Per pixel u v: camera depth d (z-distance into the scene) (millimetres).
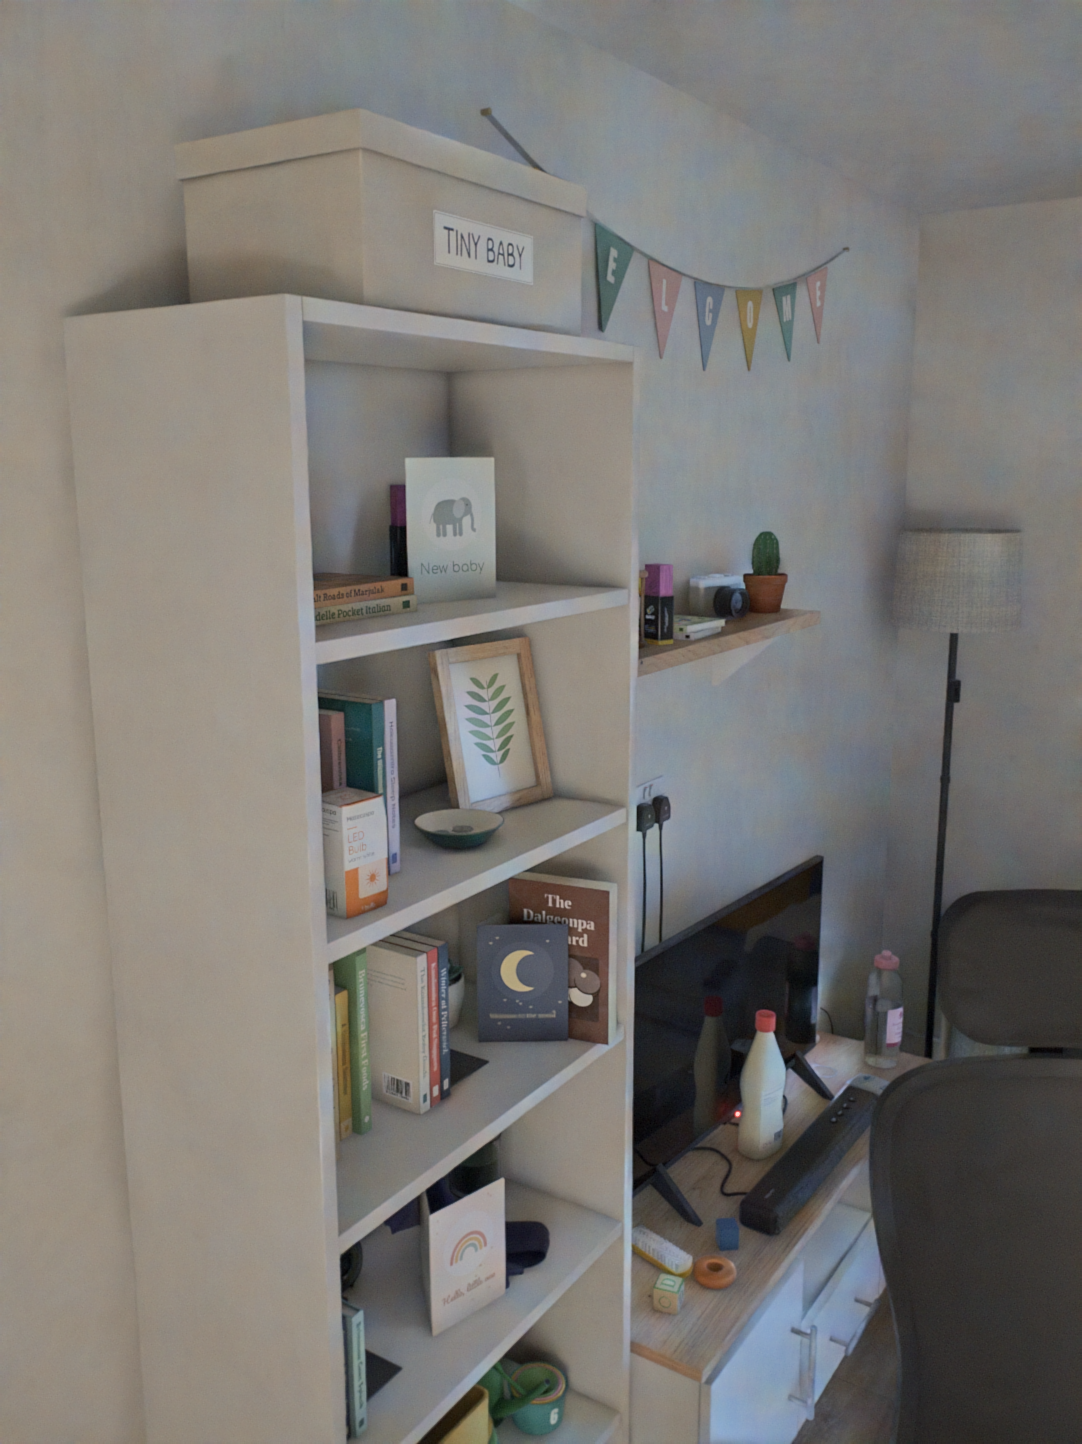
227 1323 1343
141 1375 1478
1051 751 3395
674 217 2245
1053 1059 1447
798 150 2645
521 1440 1792
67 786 1306
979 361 3332
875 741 3507
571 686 1680
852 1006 3586
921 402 3432
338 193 1153
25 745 1260
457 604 1438
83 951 1345
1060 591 3315
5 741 1240
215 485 1141
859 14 1841
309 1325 1267
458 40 1700
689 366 2352
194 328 1123
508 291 1347
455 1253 1558
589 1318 1848
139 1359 1473
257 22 1409
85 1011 1355
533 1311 1599
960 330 3345
